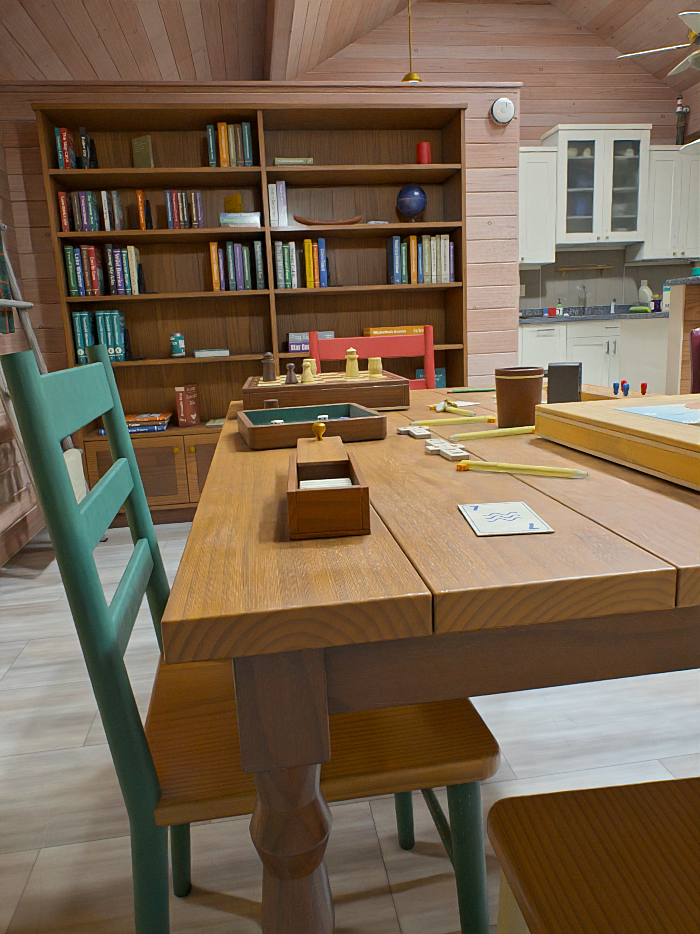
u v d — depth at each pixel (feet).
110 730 2.098
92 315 10.259
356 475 1.894
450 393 5.238
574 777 4.347
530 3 20.635
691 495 2.015
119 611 2.331
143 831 2.179
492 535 1.719
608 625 1.676
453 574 1.472
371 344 6.516
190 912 3.466
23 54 10.519
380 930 3.312
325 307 11.303
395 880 3.606
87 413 2.469
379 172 10.222
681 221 21.520
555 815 2.048
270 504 2.139
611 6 19.579
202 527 1.920
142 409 11.187
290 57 18.019
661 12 18.853
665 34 19.593
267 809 1.611
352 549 1.669
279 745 1.529
